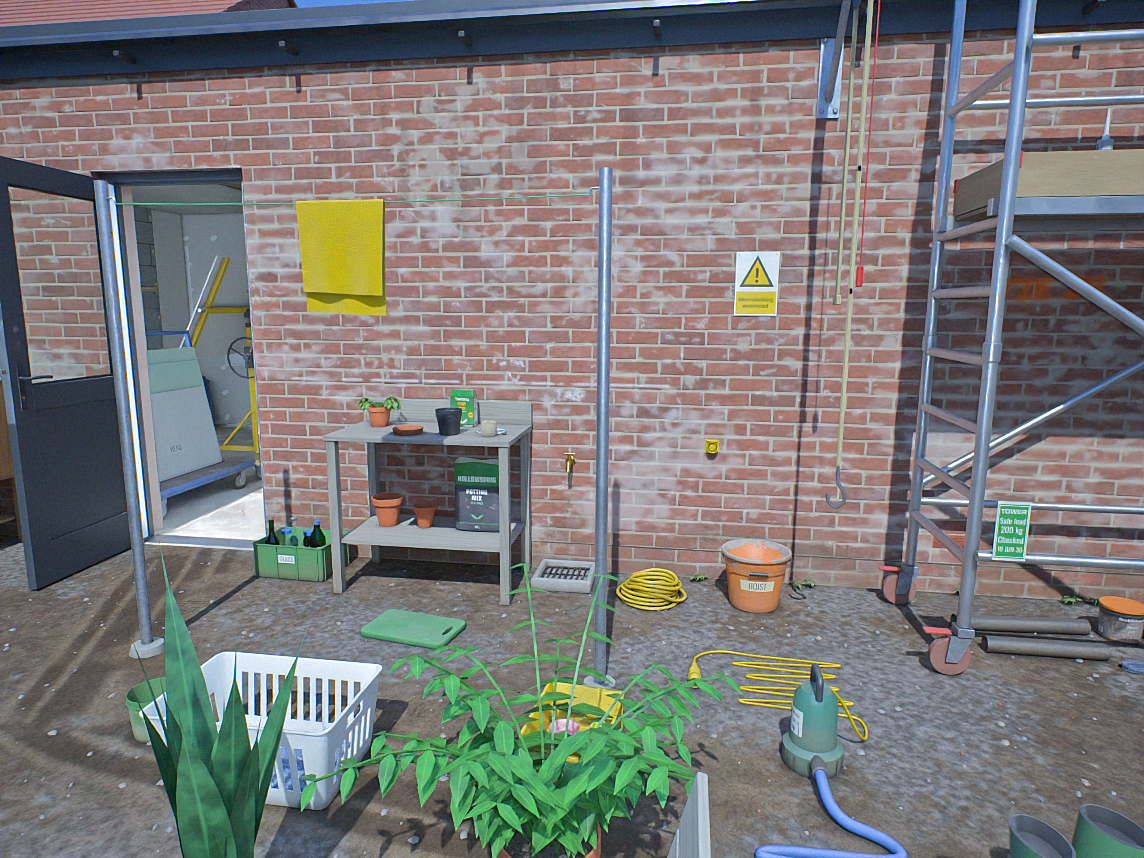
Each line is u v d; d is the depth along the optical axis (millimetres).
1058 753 2300
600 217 2372
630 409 3692
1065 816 2014
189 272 8262
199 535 4438
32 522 3516
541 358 3721
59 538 3678
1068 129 3177
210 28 3560
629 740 1217
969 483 3491
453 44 3501
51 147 3951
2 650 2951
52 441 3632
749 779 2166
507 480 3317
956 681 2741
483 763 1401
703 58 3362
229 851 1453
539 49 3443
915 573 3390
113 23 3751
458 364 3793
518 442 3813
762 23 3274
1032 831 1473
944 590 3593
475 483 3606
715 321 3552
